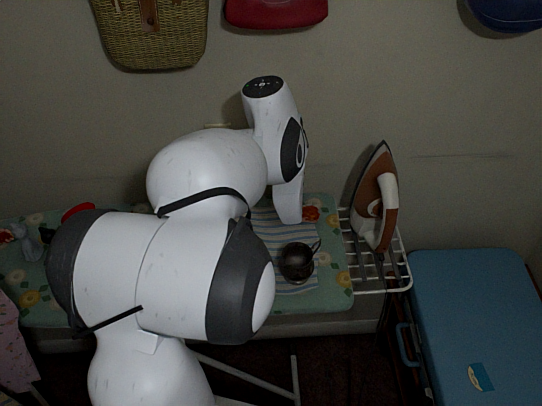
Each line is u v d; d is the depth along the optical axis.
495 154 1.415
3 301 0.788
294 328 2.048
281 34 1.109
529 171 1.473
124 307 0.460
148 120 1.257
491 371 1.348
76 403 1.935
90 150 1.317
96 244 0.467
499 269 1.559
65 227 0.483
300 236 1.296
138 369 0.462
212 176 0.499
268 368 2.012
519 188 1.524
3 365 0.943
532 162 1.447
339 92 1.230
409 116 1.297
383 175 1.148
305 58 1.156
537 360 1.367
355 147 1.364
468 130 1.344
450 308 1.472
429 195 1.523
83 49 1.109
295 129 0.833
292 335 2.081
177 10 0.951
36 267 1.246
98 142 1.299
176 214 0.494
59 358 2.055
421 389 1.483
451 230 1.655
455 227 1.644
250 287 0.446
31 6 1.035
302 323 2.044
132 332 0.474
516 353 1.380
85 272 0.463
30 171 1.359
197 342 2.074
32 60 1.122
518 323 1.439
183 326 0.456
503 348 1.390
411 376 1.878
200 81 1.184
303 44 1.130
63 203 1.455
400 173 1.447
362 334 2.103
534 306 1.474
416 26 1.115
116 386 0.458
